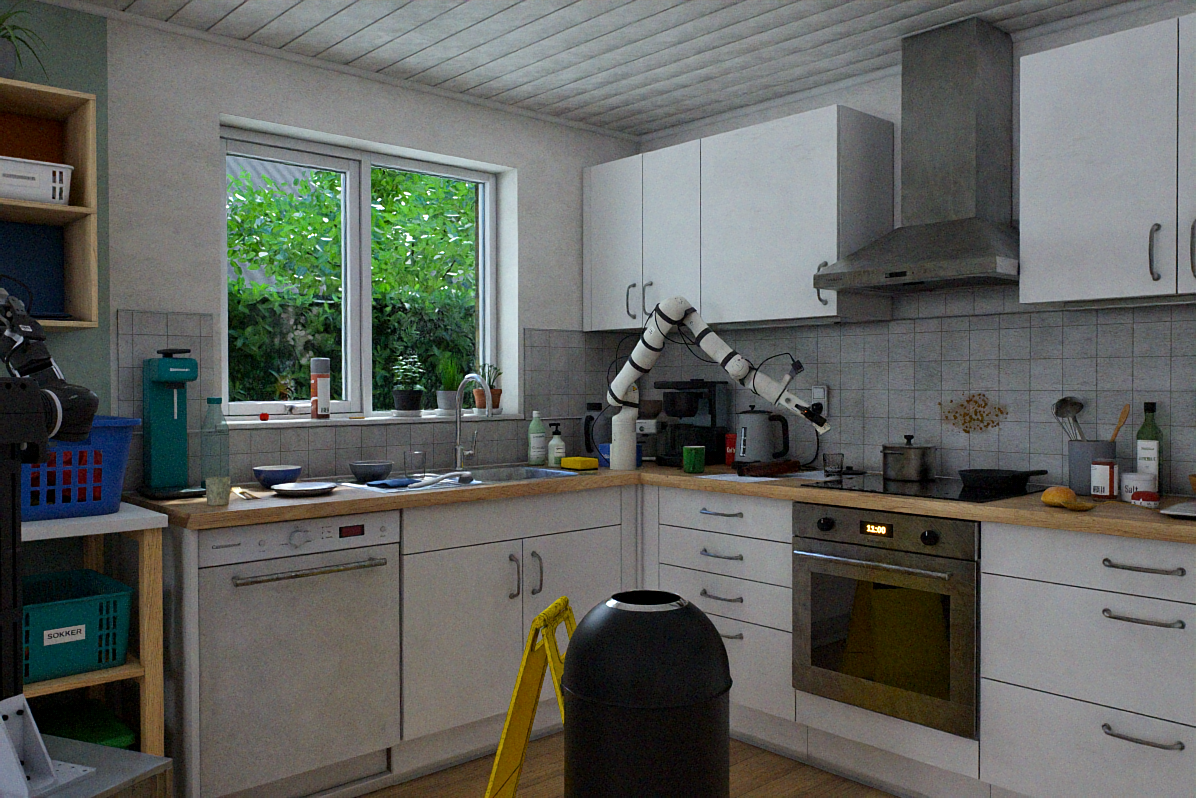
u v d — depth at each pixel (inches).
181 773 97.72
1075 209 101.82
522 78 136.59
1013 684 98.56
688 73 134.71
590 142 162.23
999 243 108.41
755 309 133.83
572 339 159.43
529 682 99.82
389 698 111.52
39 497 89.94
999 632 99.29
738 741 128.06
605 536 134.00
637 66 131.60
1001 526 99.00
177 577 97.92
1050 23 116.16
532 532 125.18
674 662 76.69
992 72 116.60
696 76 135.91
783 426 138.87
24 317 83.40
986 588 100.26
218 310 120.17
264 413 126.87
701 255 141.17
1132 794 89.98
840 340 139.36
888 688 107.98
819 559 111.91
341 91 131.23
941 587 103.09
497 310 156.13
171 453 111.25
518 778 106.47
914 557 105.41
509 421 150.72
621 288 153.95
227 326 127.15
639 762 76.06
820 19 114.69
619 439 140.55
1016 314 120.21
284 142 131.59
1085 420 114.22
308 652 104.69
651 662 76.44
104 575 101.48
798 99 144.45
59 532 87.41
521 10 111.64
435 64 130.47
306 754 104.64
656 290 148.13
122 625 93.78
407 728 112.74
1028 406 119.23
